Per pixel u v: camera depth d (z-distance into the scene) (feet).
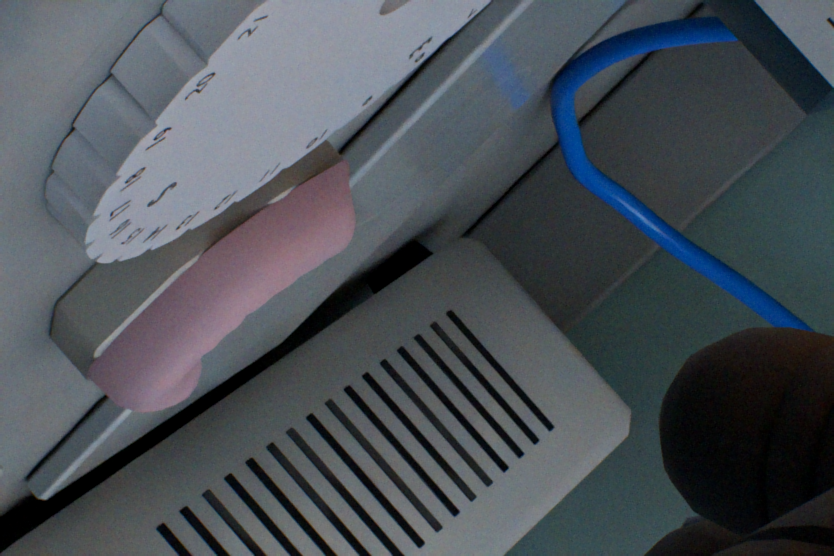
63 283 1.486
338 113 1.481
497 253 3.266
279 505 2.377
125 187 1.197
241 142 1.325
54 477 2.082
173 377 1.526
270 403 2.461
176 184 1.290
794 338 0.711
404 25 1.393
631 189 3.134
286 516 2.374
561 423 2.748
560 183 3.181
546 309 3.258
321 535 2.389
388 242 2.676
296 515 2.381
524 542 3.473
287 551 2.344
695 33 2.360
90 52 1.078
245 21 1.086
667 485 3.323
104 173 1.172
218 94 1.175
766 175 3.093
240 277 1.499
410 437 2.566
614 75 2.977
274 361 2.859
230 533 2.312
